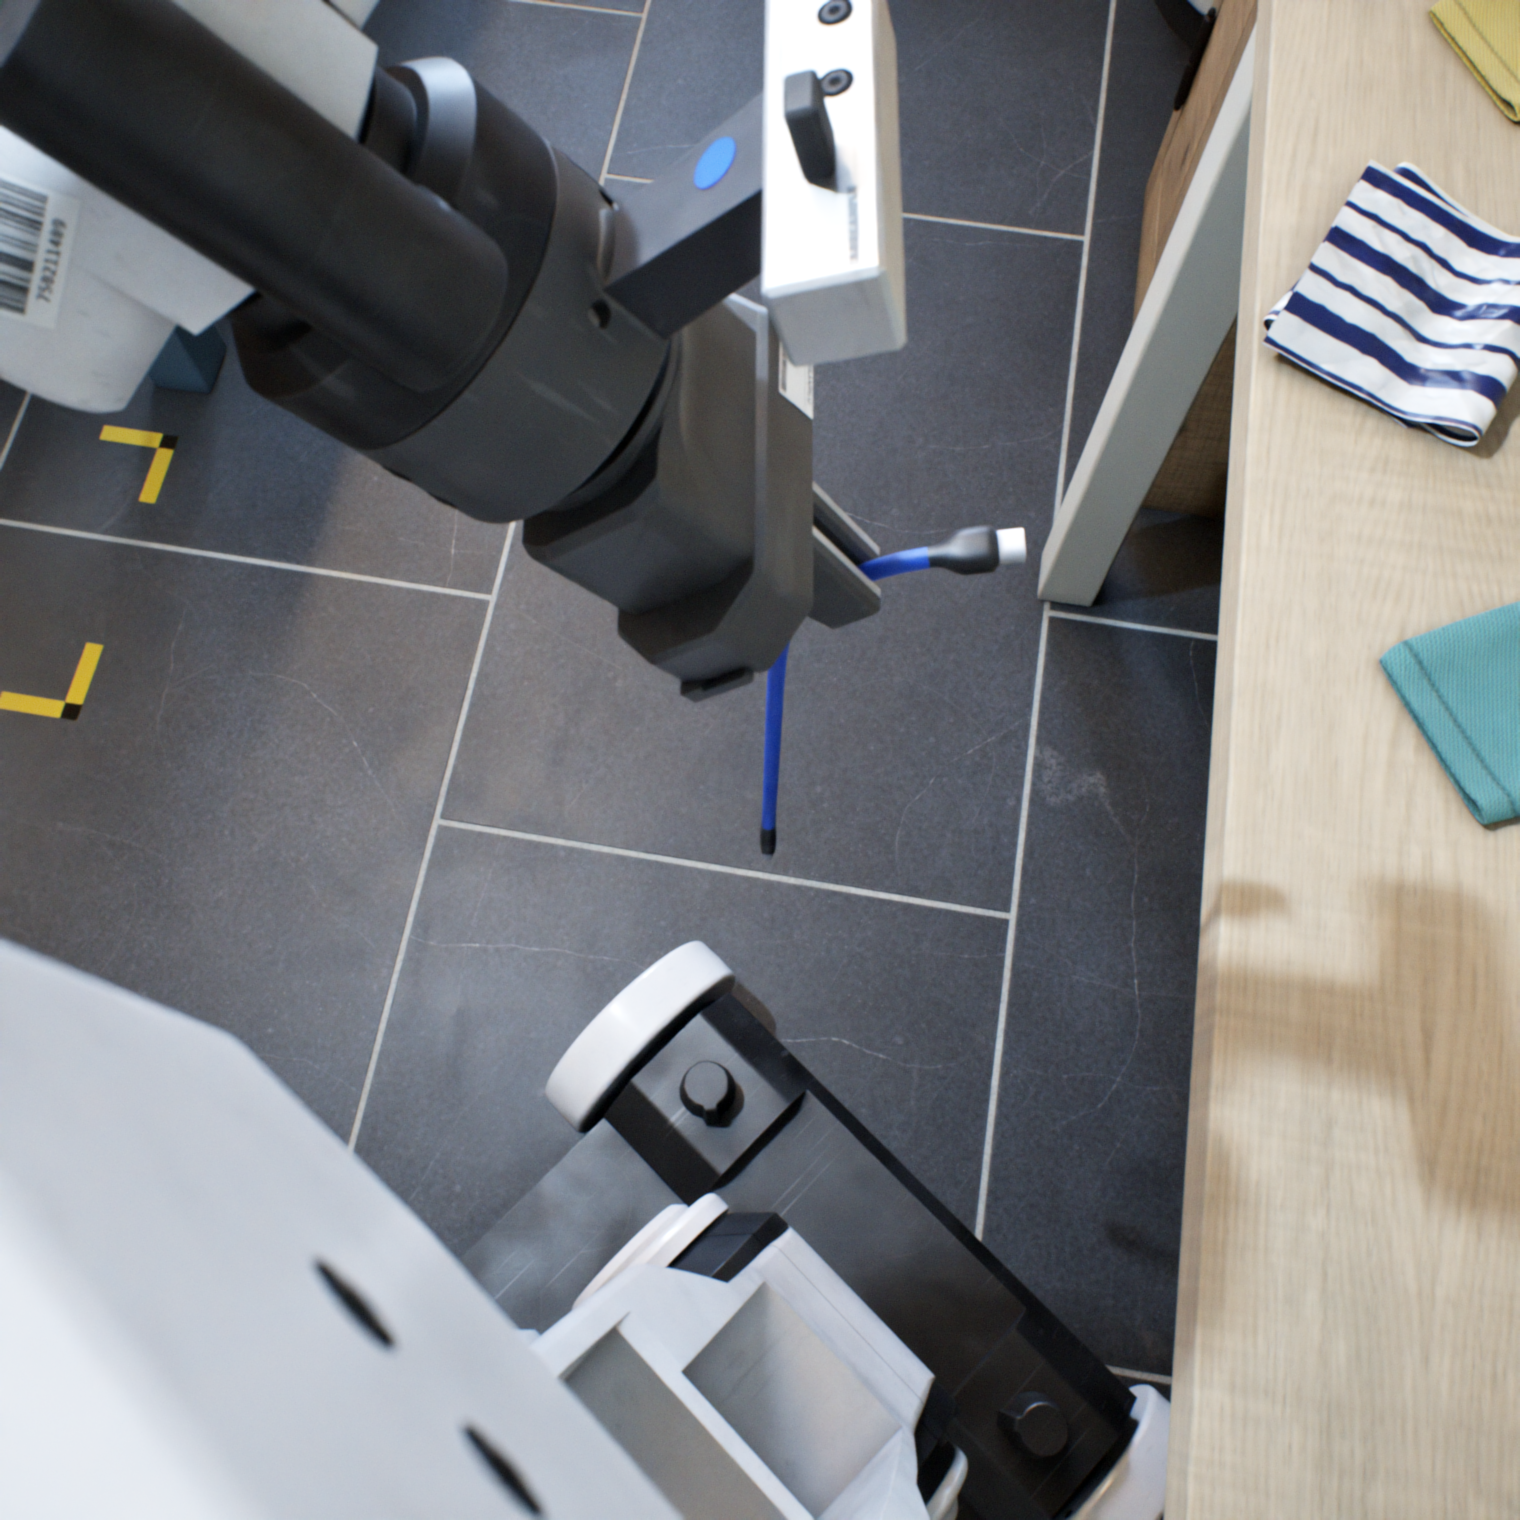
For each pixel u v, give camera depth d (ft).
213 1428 0.185
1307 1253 1.831
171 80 0.773
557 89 5.942
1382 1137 1.881
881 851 4.765
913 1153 4.420
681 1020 4.032
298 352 1.022
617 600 1.308
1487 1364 1.783
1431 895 1.995
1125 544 5.162
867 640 5.039
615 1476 0.450
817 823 4.802
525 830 4.804
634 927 4.682
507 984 4.620
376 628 5.075
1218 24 4.729
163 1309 0.205
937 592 5.102
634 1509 0.430
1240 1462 1.747
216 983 4.631
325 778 4.877
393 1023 4.579
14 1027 0.258
